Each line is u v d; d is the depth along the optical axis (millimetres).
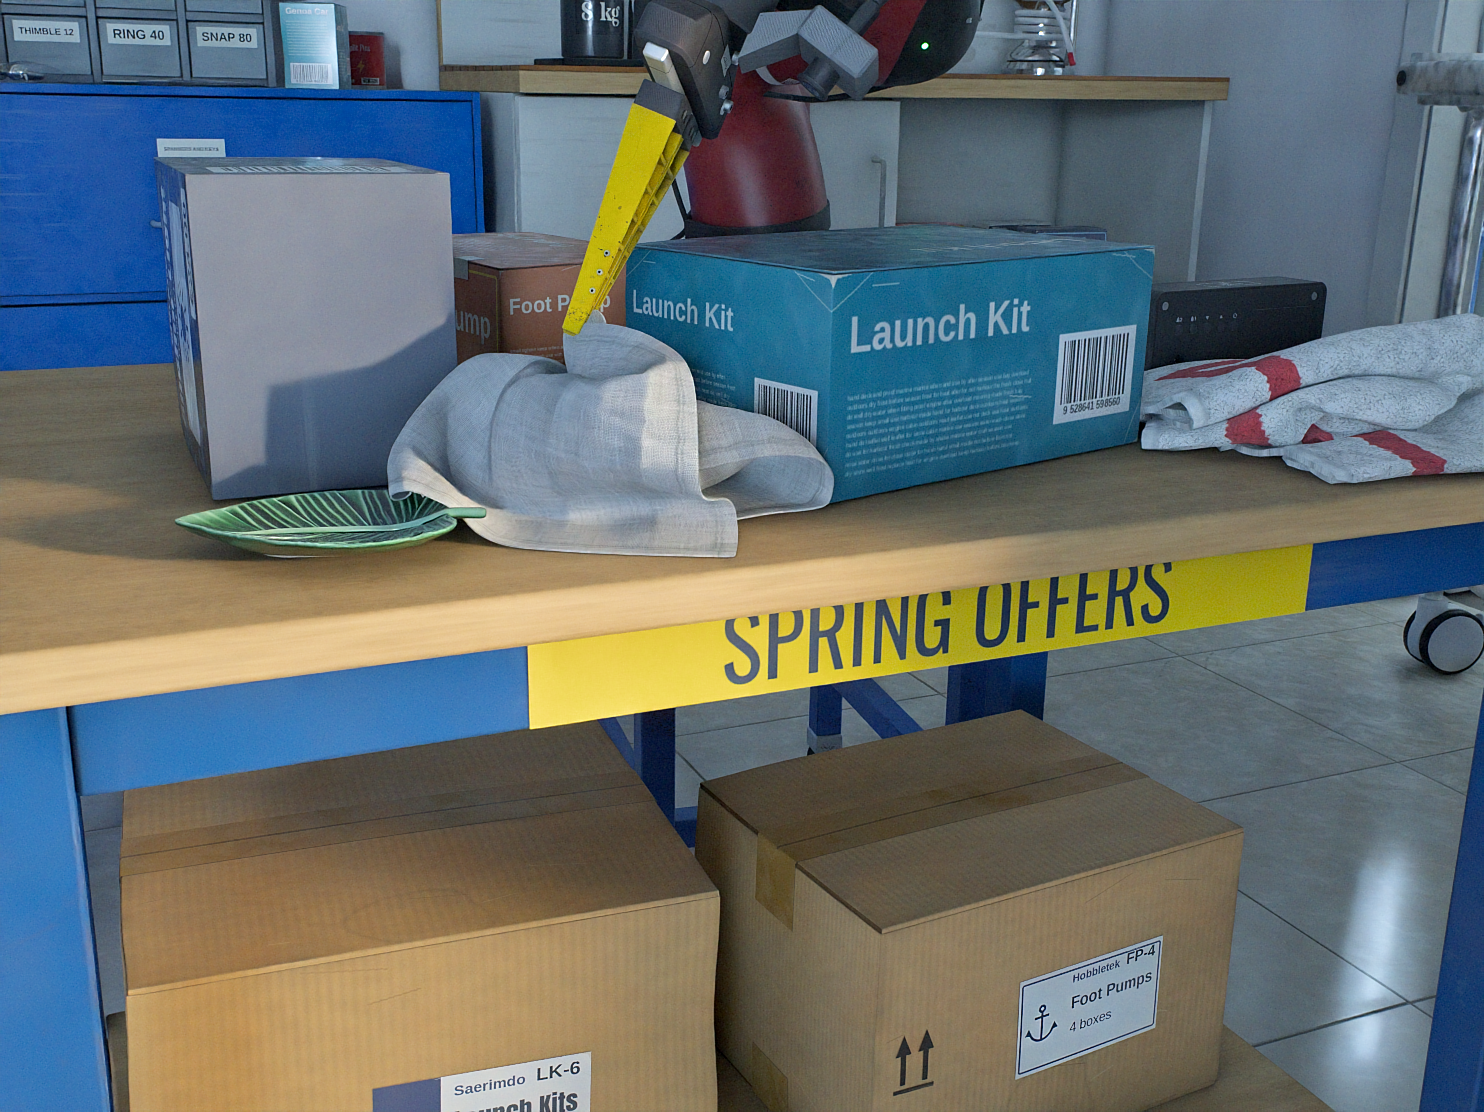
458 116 2366
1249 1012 1559
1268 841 1917
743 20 707
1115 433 873
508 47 2802
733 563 654
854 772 1130
